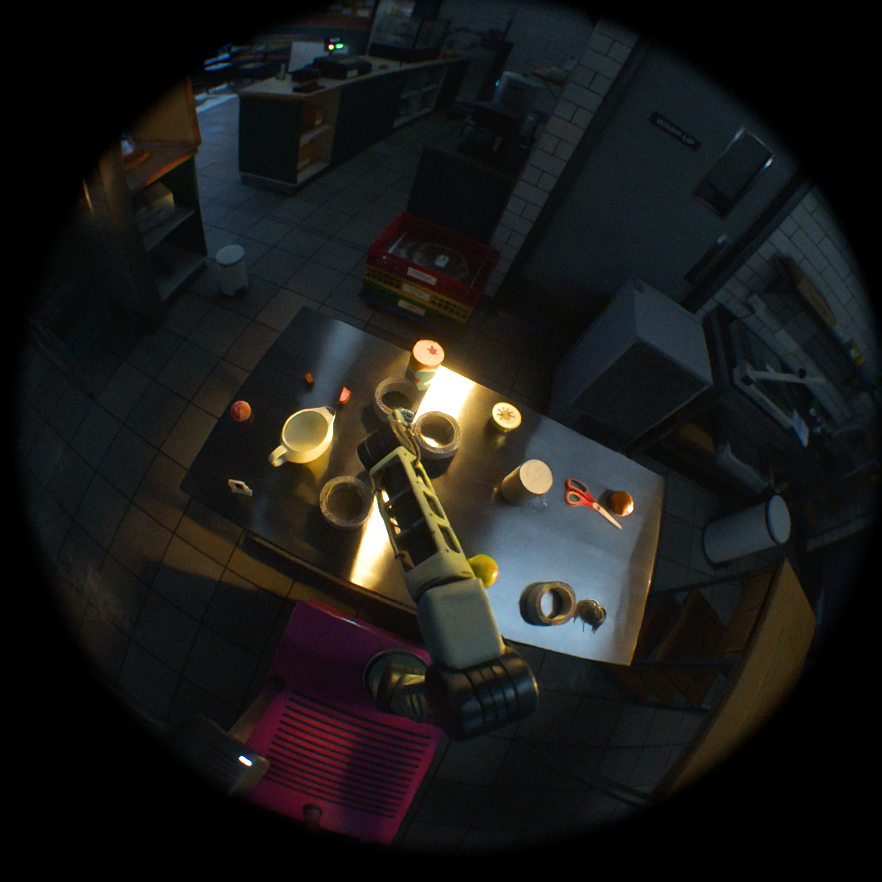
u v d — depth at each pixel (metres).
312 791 0.660
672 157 1.285
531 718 1.445
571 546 0.929
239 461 0.799
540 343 2.478
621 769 1.350
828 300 1.301
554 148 1.445
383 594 0.766
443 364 2.191
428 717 0.456
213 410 1.704
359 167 2.955
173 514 1.433
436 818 1.077
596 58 0.975
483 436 1.000
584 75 1.071
